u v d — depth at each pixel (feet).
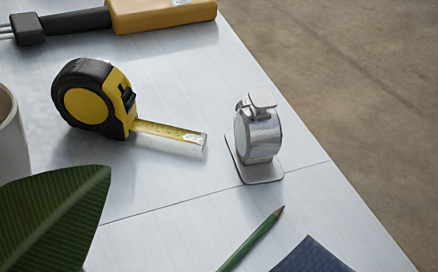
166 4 2.275
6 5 2.328
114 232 1.585
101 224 1.602
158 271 1.508
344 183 1.780
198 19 2.330
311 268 1.548
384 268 1.571
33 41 2.121
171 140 1.857
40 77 2.032
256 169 1.780
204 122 1.931
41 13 2.310
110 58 2.142
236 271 1.525
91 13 2.198
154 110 1.955
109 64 1.751
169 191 1.703
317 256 1.577
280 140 1.709
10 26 2.231
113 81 1.731
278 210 1.653
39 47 2.153
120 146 1.821
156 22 2.259
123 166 1.761
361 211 1.705
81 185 0.588
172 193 1.698
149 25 2.255
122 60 2.139
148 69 2.113
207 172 1.769
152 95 2.010
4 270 0.578
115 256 1.531
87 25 2.198
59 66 2.084
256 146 1.695
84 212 0.577
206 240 1.588
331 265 1.560
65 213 0.581
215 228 1.619
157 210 1.649
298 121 1.970
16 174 1.532
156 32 2.285
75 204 0.582
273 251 1.579
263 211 1.676
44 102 1.941
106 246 1.552
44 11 2.322
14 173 1.522
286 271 1.535
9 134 1.449
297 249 1.587
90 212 0.576
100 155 1.787
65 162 1.756
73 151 1.791
